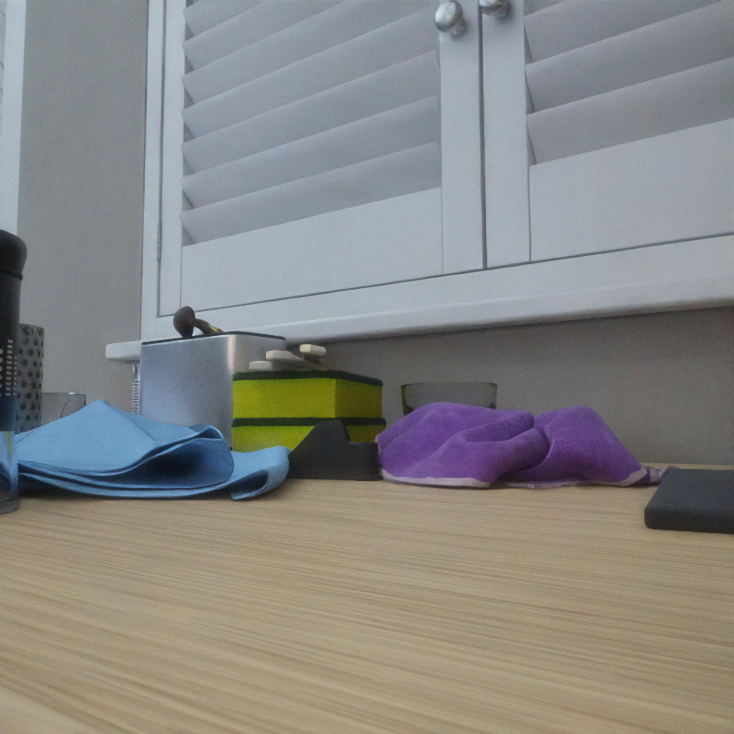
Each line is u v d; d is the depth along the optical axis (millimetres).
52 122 1247
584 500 312
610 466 367
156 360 741
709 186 595
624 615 129
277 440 558
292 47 912
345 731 81
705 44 612
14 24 1369
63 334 1178
